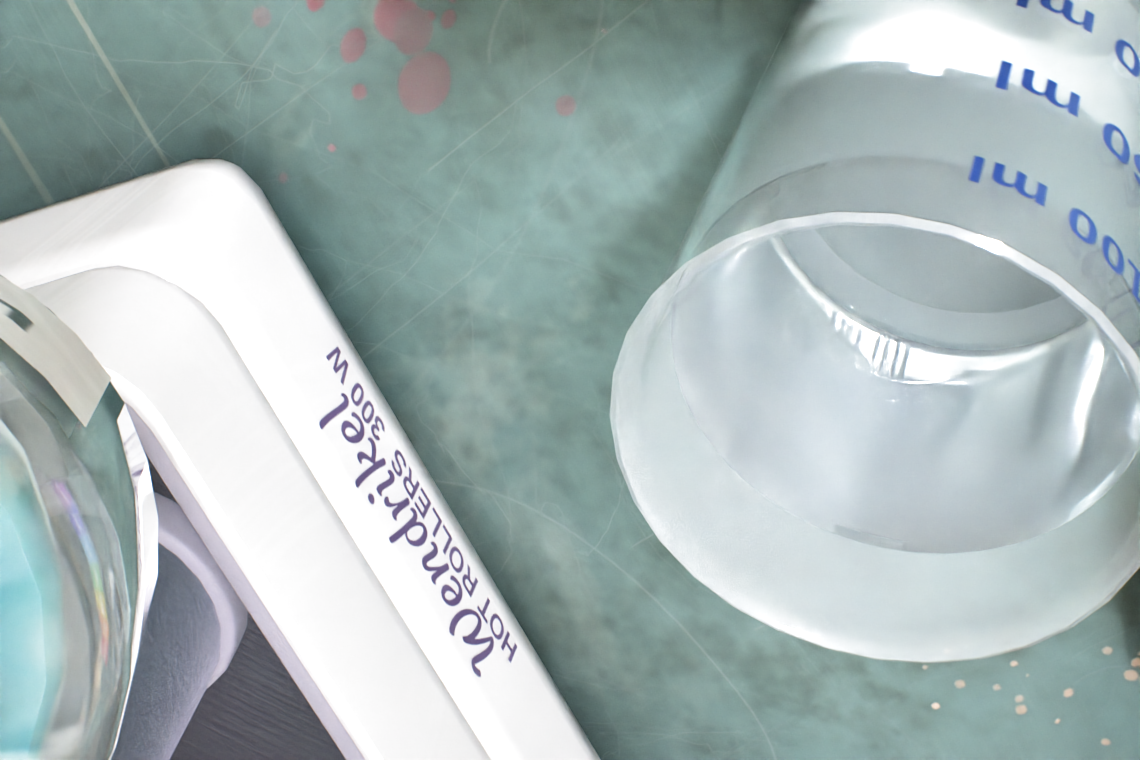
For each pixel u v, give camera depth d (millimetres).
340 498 348
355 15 336
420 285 359
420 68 339
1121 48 292
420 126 344
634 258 348
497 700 369
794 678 384
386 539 354
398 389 370
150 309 323
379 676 345
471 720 365
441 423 372
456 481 378
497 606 375
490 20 332
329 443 347
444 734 355
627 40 329
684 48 328
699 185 339
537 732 377
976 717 380
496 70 336
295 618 331
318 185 353
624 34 328
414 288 359
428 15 334
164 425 317
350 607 342
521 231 350
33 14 348
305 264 353
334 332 353
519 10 330
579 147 340
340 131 347
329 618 338
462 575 368
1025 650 370
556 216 347
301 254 361
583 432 367
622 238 346
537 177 344
